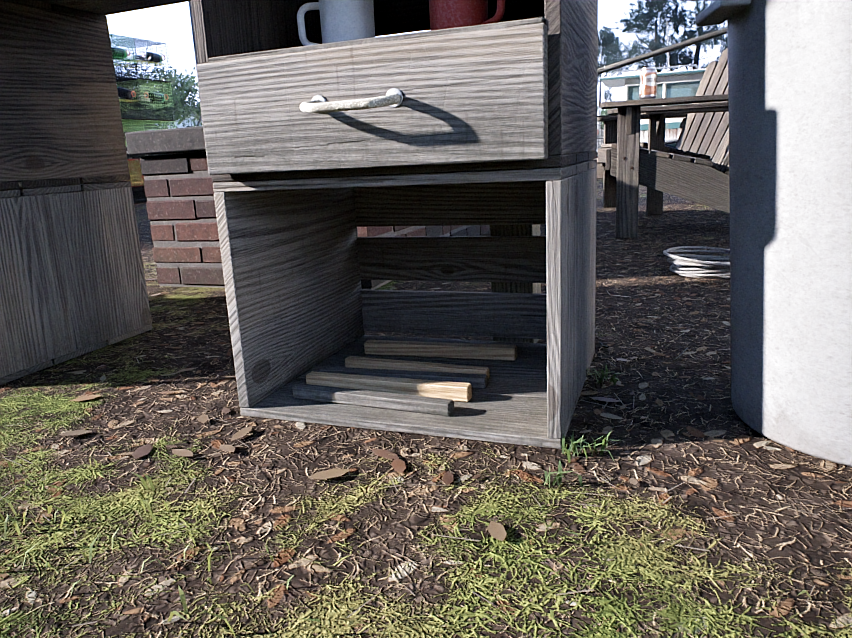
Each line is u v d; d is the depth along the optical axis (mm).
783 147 752
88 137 1420
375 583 611
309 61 828
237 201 978
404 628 550
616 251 2433
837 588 568
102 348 1471
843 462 777
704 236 2697
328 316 1259
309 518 728
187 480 831
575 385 981
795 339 788
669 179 2672
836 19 672
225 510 754
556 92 760
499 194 1236
